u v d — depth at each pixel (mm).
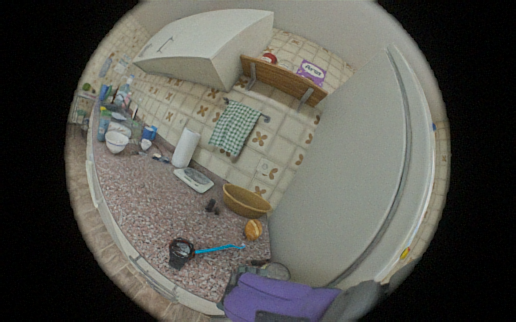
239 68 584
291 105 662
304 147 660
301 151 661
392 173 98
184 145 536
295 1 240
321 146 462
